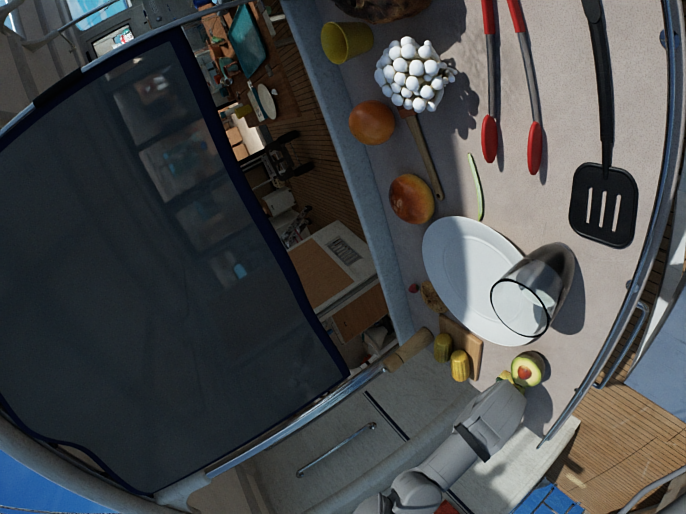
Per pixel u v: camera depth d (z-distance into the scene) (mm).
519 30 191
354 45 360
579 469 1580
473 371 662
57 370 414
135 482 589
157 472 619
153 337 504
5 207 278
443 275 580
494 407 389
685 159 384
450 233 488
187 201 507
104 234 438
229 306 572
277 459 1702
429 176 457
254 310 622
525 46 203
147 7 2578
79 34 2397
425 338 791
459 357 632
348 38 347
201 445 671
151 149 412
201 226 528
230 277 553
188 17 344
